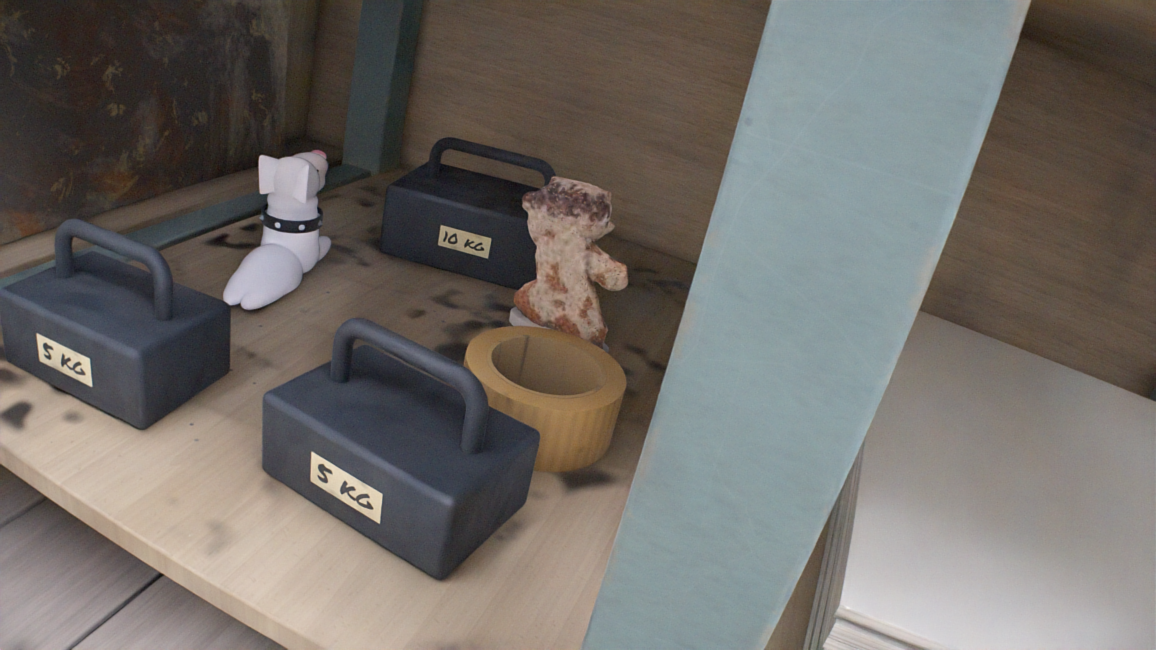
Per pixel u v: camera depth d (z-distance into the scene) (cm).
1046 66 72.8
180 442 44.9
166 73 73.2
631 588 26.0
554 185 63.2
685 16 83.7
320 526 41.9
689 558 24.8
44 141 61.7
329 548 40.6
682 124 88.1
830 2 17.9
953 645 33.7
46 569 52.5
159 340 44.1
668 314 78.2
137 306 46.7
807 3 18.1
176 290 49.6
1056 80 72.9
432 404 45.0
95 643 48.5
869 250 19.7
